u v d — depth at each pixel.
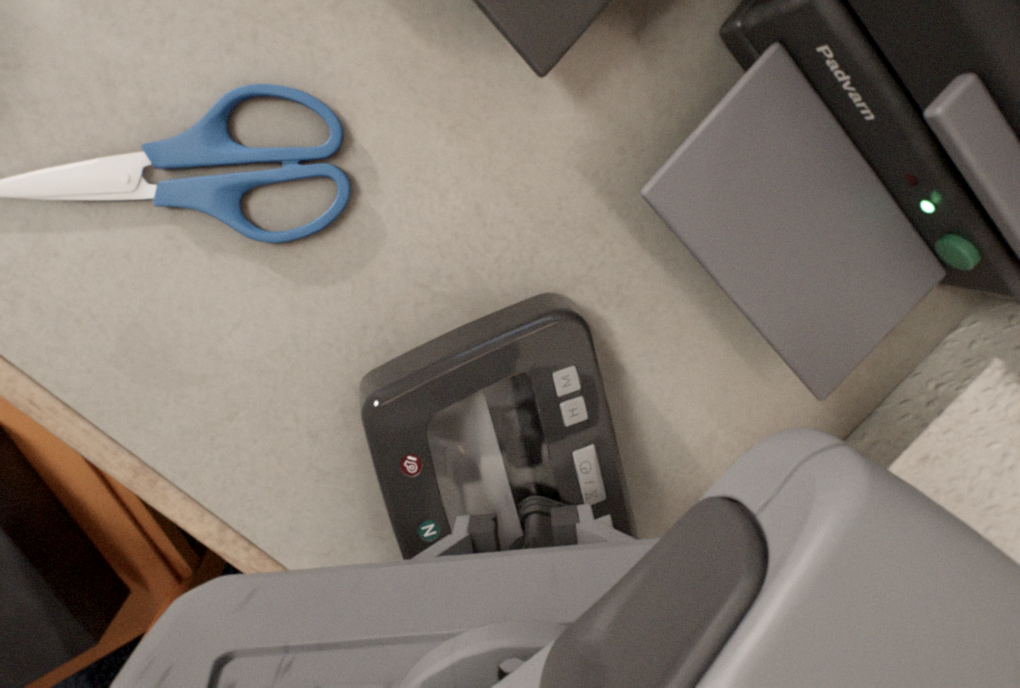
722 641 0.058
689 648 0.059
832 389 0.267
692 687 0.057
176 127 0.248
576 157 0.271
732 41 0.255
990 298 0.314
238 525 0.290
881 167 0.243
